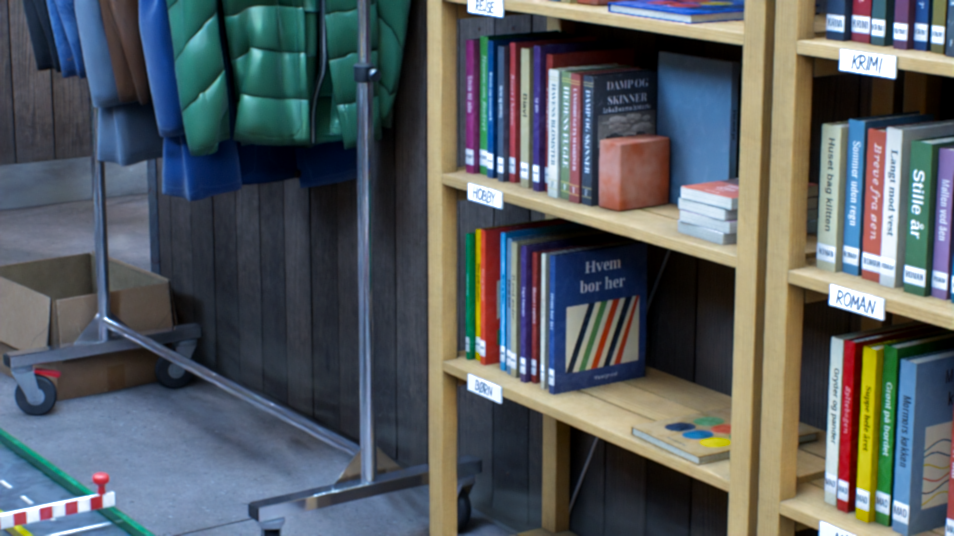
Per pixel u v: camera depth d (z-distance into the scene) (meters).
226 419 4.727
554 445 3.739
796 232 2.759
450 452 3.598
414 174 4.136
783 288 2.775
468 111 3.457
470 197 3.400
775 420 2.824
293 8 3.834
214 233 4.952
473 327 3.547
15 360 4.696
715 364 3.405
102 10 4.029
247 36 3.785
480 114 3.448
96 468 4.379
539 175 3.307
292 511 3.733
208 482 4.291
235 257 4.873
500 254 3.495
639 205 3.174
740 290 2.851
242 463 4.415
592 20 3.062
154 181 5.198
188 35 3.696
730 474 2.921
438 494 3.615
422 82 4.065
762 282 2.829
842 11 2.674
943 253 2.594
